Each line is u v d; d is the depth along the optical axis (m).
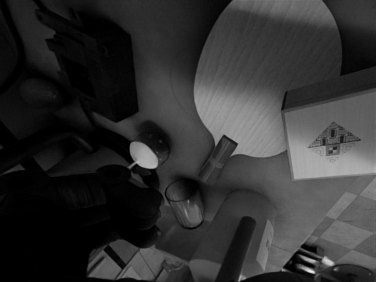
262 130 0.236
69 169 0.301
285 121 0.168
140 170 0.343
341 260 1.796
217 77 0.206
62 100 0.323
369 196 1.221
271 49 0.175
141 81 0.262
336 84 0.163
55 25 0.201
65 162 0.311
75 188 0.069
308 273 1.659
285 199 0.318
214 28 0.176
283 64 0.181
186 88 0.245
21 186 0.062
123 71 0.238
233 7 0.162
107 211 0.088
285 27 0.162
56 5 0.231
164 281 1.330
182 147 0.321
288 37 0.166
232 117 0.235
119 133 0.355
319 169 0.194
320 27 0.156
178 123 0.289
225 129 0.249
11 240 0.050
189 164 0.344
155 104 0.280
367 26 0.153
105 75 0.218
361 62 0.168
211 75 0.206
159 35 0.213
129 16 0.210
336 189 0.269
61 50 0.213
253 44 0.176
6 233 0.051
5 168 0.226
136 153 0.280
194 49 0.210
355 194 1.248
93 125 0.352
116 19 0.218
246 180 0.320
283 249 0.430
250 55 0.183
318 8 0.148
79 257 0.087
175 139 0.314
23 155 0.238
